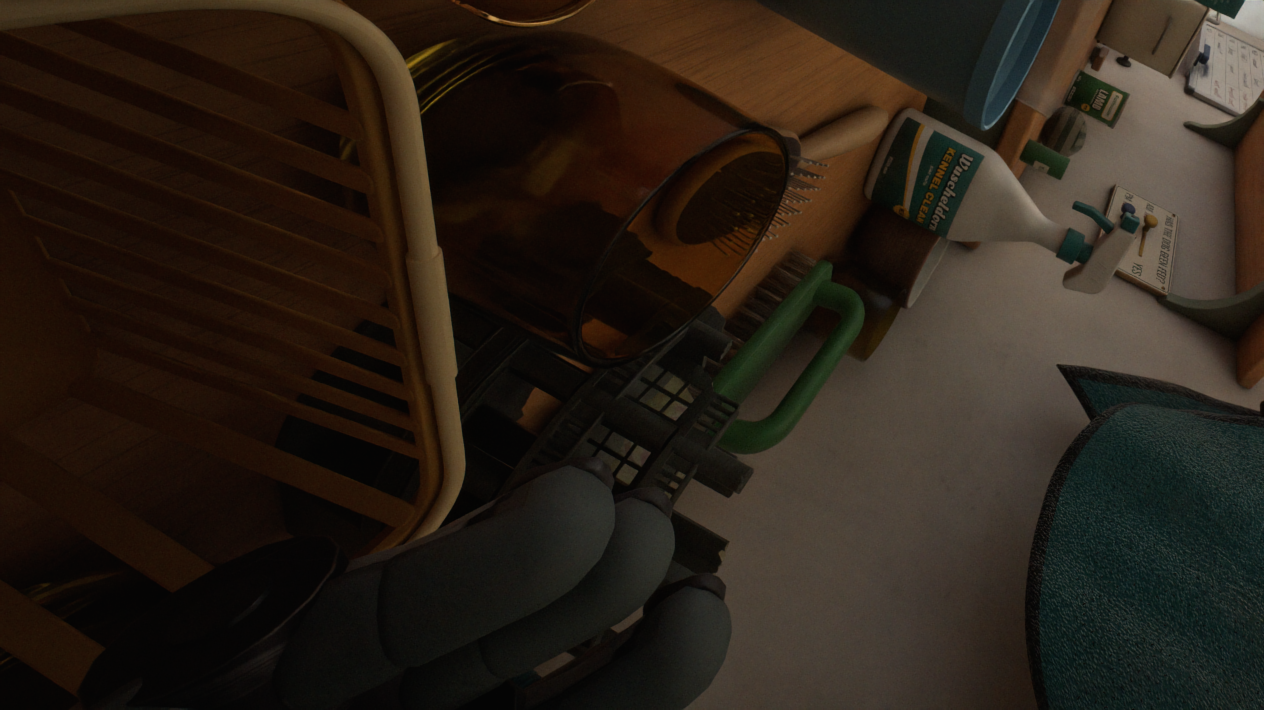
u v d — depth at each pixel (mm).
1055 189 948
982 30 226
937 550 491
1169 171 1126
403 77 78
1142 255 877
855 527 483
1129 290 825
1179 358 758
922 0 229
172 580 104
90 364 113
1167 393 627
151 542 105
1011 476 562
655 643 75
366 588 56
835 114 424
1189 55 1638
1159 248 905
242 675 50
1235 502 505
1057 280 789
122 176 89
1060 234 559
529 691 74
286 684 52
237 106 124
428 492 121
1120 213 940
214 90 120
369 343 101
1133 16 1065
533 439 180
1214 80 1572
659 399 285
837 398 560
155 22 108
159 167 118
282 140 82
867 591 453
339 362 105
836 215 534
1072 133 872
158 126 115
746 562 440
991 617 468
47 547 129
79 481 106
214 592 54
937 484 532
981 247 786
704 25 249
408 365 103
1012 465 570
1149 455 504
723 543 177
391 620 55
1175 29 1053
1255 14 2661
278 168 136
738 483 169
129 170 114
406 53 149
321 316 160
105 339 111
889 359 611
